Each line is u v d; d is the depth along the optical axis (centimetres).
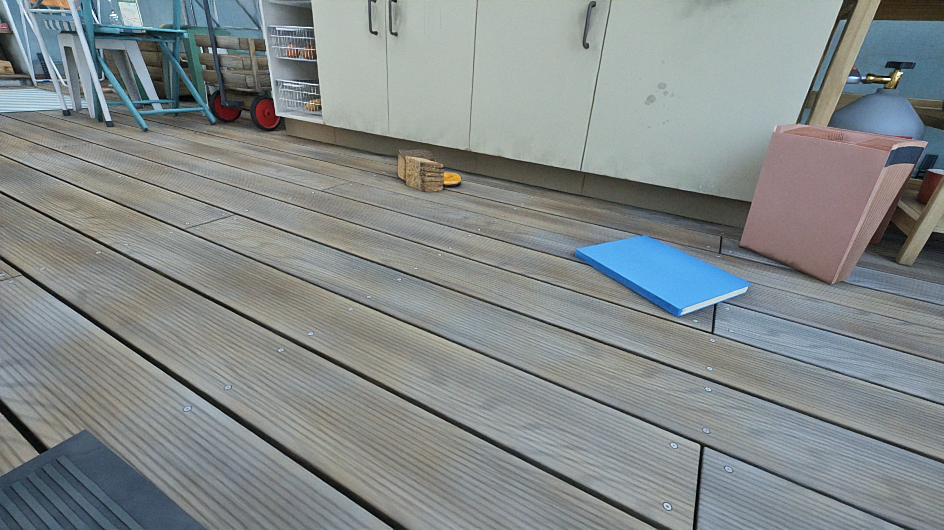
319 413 55.6
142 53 285.0
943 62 140.6
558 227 123.4
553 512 45.4
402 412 56.7
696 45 115.8
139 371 60.4
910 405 64.1
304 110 209.4
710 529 44.7
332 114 191.7
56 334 66.5
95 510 41.9
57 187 127.2
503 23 139.3
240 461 48.5
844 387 66.9
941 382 69.5
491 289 88.0
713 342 75.7
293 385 59.9
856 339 80.3
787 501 48.2
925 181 126.6
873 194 88.6
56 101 270.4
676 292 87.9
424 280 90.8
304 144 203.1
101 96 204.6
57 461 46.5
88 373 59.4
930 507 48.8
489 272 94.8
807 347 76.2
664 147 128.9
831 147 93.2
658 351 72.3
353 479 47.4
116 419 52.7
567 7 128.2
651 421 58.2
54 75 222.4
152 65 284.3
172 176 144.2
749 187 121.7
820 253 100.5
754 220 112.5
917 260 117.6
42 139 179.5
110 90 325.5
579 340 73.8
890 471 53.0
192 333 68.9
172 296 78.3
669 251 107.4
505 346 71.0
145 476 46.2
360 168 169.1
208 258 92.5
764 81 111.4
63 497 43.0
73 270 84.5
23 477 44.6
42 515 41.2
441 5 147.6
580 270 98.7
